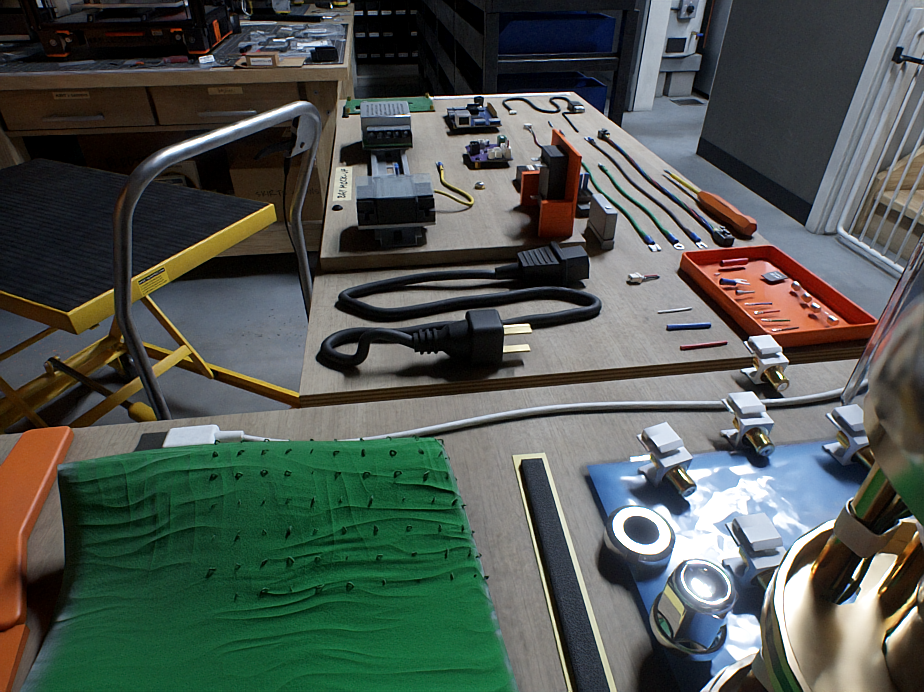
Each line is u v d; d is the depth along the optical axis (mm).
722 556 229
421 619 199
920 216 2231
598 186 561
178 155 720
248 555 203
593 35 1932
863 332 351
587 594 220
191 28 1745
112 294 894
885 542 102
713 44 4387
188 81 1673
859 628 106
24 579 221
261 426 295
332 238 447
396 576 205
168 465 221
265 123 841
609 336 360
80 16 1826
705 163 3305
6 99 1681
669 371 340
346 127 698
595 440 286
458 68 2549
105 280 916
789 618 107
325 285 412
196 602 198
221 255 2132
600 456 278
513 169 574
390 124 591
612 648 204
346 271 429
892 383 72
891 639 101
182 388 1690
